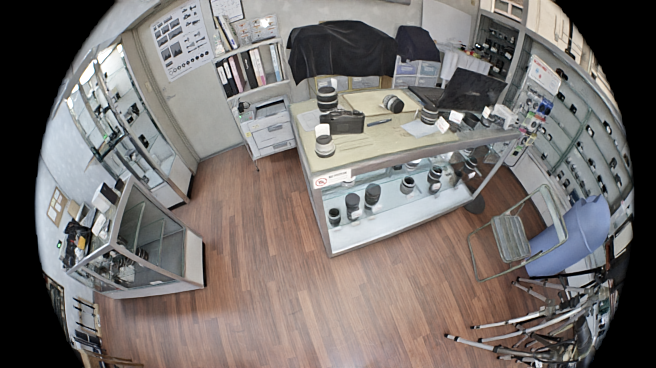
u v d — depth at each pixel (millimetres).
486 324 902
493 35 1039
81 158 589
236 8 693
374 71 1226
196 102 1399
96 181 967
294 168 1762
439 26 1117
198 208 1573
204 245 1352
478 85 493
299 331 1026
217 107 1564
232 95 1087
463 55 1089
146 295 974
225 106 1599
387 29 1179
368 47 1068
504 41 952
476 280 1104
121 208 510
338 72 1172
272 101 1483
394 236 1355
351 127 545
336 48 1021
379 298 1125
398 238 1344
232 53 822
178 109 1343
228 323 1031
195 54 992
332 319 1067
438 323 985
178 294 1112
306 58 1011
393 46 1084
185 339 907
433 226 1376
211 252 1329
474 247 1247
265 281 1211
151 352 737
